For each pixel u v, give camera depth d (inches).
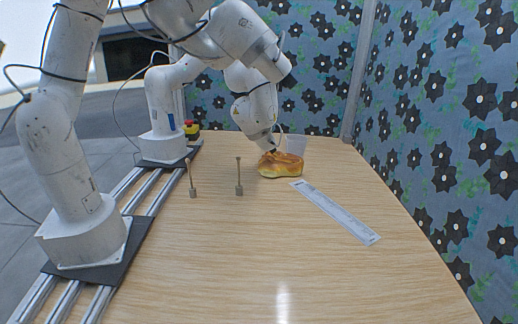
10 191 71.16
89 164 93.81
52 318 9.62
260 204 21.54
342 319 12.30
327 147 35.73
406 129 22.13
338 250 17.06
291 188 24.31
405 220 20.69
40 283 11.10
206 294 13.28
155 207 18.86
